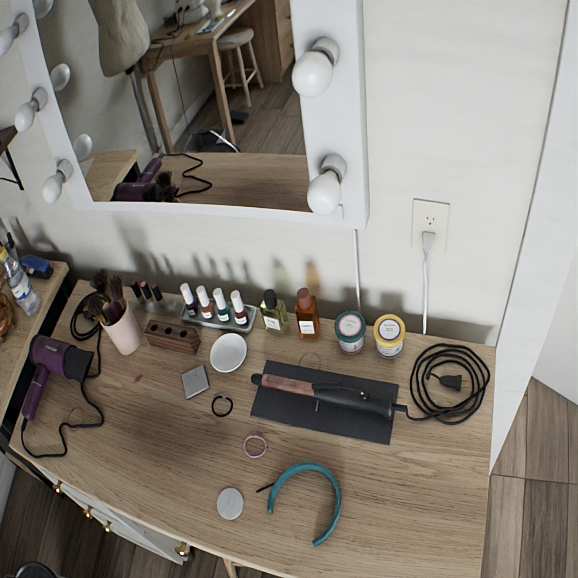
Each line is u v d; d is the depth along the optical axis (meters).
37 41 0.592
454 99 0.691
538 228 0.819
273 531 0.814
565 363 1.693
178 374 0.989
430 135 0.749
